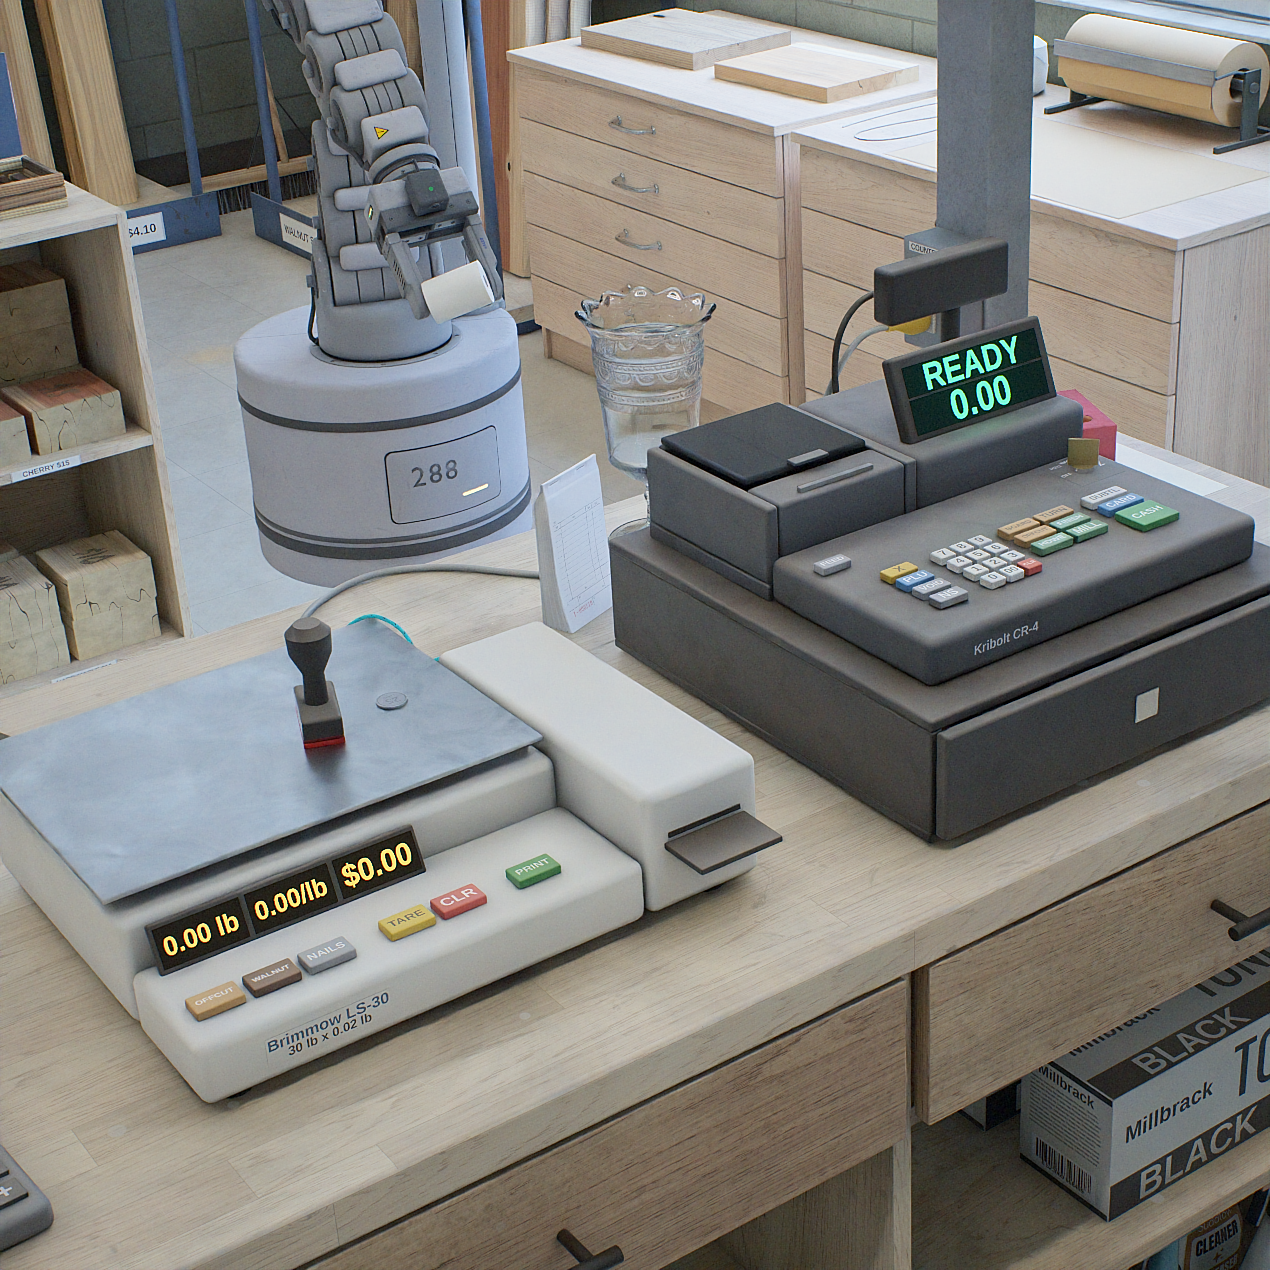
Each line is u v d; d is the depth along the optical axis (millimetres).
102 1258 1314
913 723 1634
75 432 3724
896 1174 1693
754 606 1796
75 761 1622
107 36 6526
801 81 4535
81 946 1554
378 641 1770
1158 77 4059
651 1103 1485
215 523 4628
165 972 1464
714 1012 1496
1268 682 1807
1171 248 3579
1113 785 1729
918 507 1863
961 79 2234
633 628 1936
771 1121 1561
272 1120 1419
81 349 3934
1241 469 3874
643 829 1551
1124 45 4132
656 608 1893
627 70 4854
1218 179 3849
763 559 1789
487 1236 1439
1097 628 1731
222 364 5517
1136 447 2333
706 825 1578
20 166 3736
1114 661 1699
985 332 1909
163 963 1463
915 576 1721
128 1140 1409
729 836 1563
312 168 2559
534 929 1518
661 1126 1498
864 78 4529
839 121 4354
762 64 4692
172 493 4786
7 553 3924
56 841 1523
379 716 1658
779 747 1795
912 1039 1673
